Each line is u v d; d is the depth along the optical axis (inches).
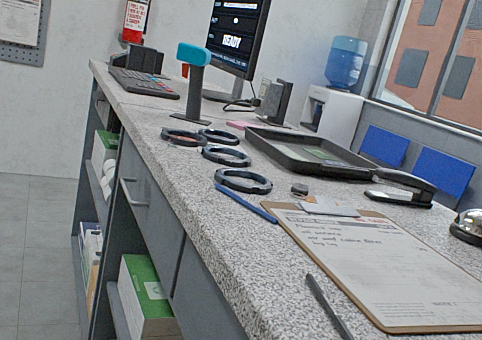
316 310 17.47
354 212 29.21
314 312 17.30
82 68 119.73
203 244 22.16
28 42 111.61
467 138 105.70
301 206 28.02
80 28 116.39
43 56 114.77
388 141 123.08
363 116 139.62
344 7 140.99
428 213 34.27
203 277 23.89
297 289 18.69
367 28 141.98
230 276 19.03
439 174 106.37
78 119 123.66
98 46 119.35
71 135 124.40
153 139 36.70
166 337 43.01
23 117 118.55
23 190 113.21
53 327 68.91
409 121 122.43
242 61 61.40
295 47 139.55
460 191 100.57
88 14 115.98
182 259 27.80
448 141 110.41
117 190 49.87
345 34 144.23
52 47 115.54
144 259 51.43
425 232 29.72
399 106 130.85
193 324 24.53
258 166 36.10
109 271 52.78
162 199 32.36
